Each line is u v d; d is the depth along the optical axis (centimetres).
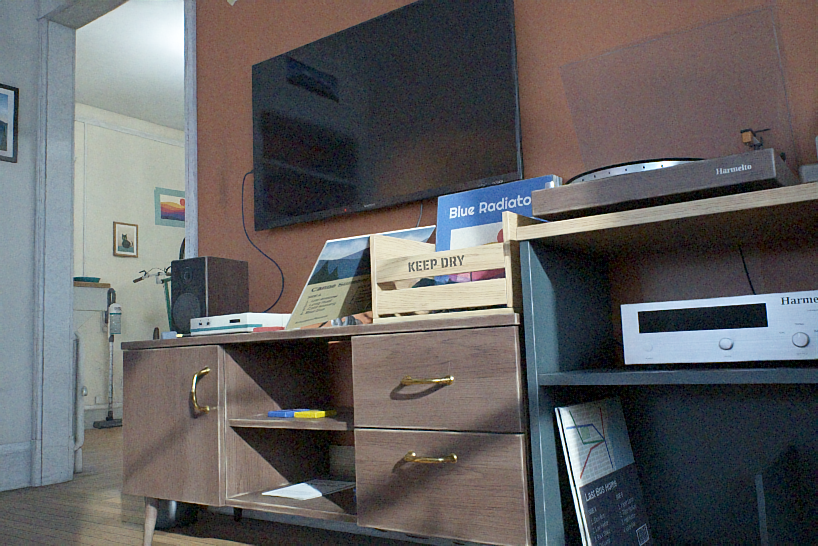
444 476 139.6
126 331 622.8
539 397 129.6
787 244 147.2
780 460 126.2
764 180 112.5
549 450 130.8
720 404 149.0
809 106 146.5
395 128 200.3
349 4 223.5
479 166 183.3
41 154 327.3
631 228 124.2
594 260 158.9
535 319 131.4
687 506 151.5
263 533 210.5
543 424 129.9
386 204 200.5
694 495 150.8
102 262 610.7
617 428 151.0
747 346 116.6
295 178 222.2
